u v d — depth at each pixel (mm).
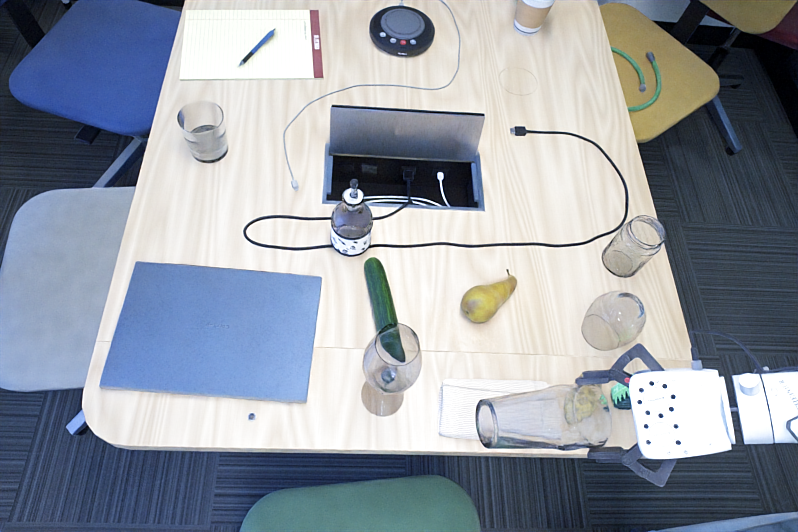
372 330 974
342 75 1259
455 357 963
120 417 874
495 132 1214
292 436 880
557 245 1081
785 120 2363
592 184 1166
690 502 1592
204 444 865
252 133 1161
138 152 1896
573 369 969
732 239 2044
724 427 639
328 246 1042
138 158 1913
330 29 1326
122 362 898
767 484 1633
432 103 1240
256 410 895
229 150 1135
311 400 909
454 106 1241
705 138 2274
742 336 1858
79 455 1529
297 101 1212
